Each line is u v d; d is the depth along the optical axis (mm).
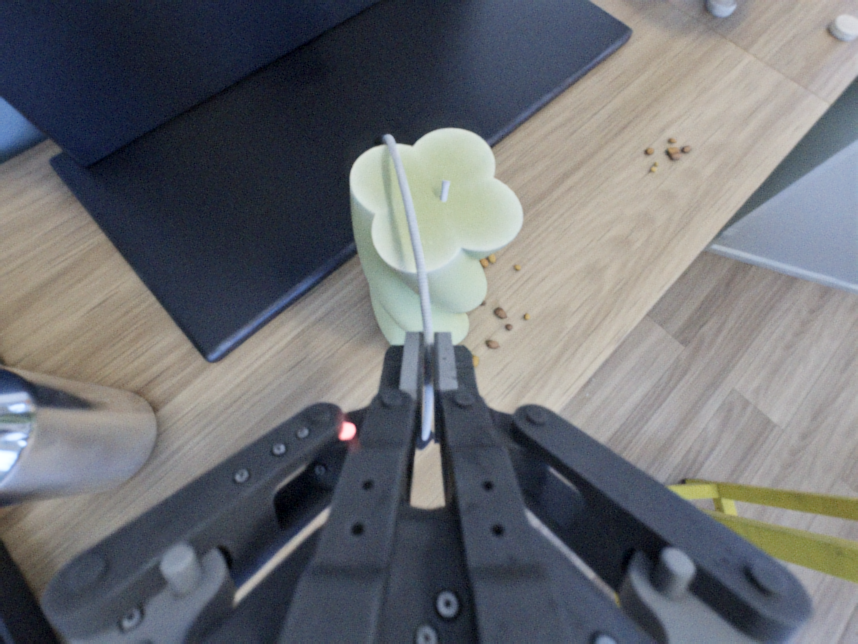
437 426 115
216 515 72
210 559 72
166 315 290
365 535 63
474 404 101
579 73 377
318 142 331
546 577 56
